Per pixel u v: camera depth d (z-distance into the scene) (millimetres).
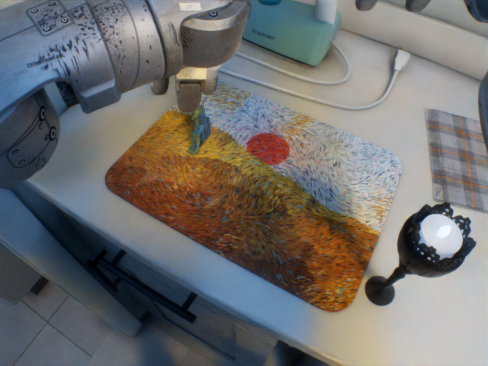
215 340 855
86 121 488
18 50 139
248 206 409
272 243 381
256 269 362
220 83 543
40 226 534
